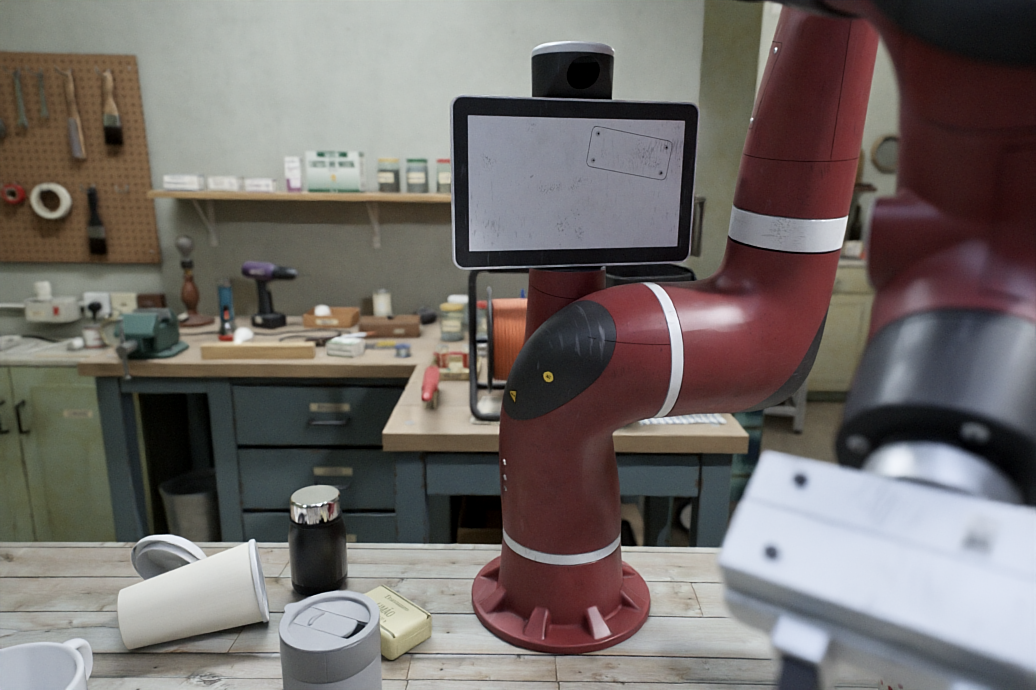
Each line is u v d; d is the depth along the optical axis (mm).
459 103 671
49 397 2339
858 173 4288
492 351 1503
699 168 2919
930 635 223
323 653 589
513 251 717
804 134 639
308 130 2437
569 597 781
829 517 261
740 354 678
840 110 629
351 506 2129
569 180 716
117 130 2388
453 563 928
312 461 2095
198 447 2624
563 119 700
